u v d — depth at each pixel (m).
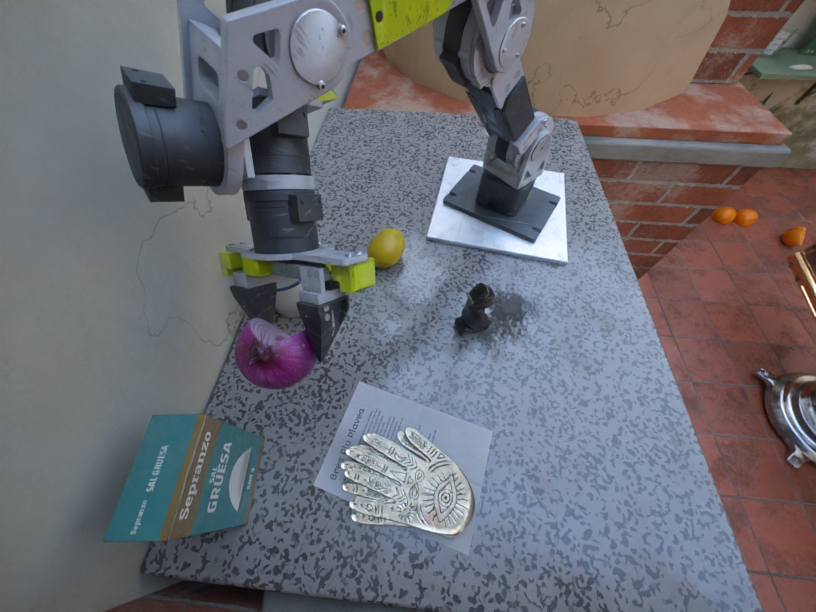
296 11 0.168
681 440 0.374
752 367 1.298
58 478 0.236
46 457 0.227
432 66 0.854
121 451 0.286
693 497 0.343
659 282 1.529
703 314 1.433
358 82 0.917
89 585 0.266
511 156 0.453
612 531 0.327
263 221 0.244
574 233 0.553
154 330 0.313
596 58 0.719
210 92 0.201
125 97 0.171
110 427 0.274
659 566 0.312
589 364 0.424
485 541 0.323
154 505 0.228
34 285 0.212
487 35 0.259
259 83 0.467
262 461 0.364
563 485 0.350
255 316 0.301
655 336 0.446
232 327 0.446
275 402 0.399
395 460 0.354
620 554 0.317
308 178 0.251
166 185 0.206
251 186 0.236
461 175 0.624
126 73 0.171
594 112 0.807
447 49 0.296
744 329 1.391
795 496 1.058
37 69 0.205
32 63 0.202
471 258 0.524
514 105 0.358
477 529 0.329
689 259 1.605
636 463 0.361
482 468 0.359
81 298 0.242
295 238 0.252
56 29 0.213
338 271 0.238
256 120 0.192
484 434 0.378
